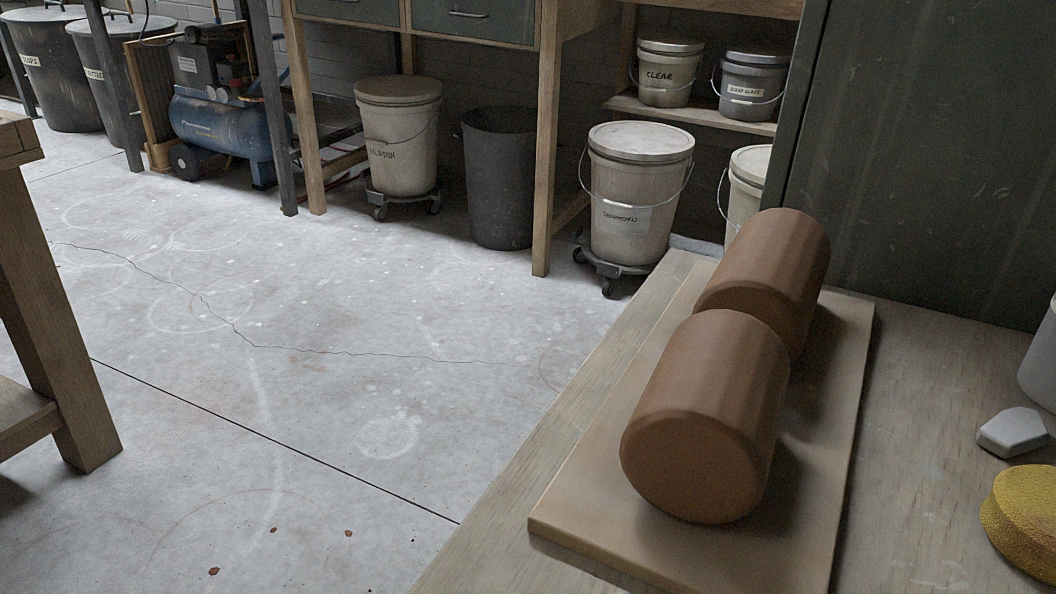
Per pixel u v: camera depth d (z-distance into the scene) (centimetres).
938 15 51.3
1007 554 36.8
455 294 213.7
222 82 257.0
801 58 57.0
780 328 45.1
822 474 40.6
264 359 182.9
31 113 343.6
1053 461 43.8
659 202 201.3
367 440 158.2
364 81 247.9
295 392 171.9
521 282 221.1
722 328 40.0
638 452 36.0
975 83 52.2
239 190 276.9
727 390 35.3
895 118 55.7
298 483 146.6
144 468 149.0
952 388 49.8
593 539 36.1
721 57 216.2
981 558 37.3
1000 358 53.2
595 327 200.3
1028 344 54.9
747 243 50.5
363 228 250.9
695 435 33.9
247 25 310.0
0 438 128.9
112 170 290.9
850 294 60.8
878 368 51.6
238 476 147.8
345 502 142.6
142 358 181.8
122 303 204.1
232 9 321.3
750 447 33.3
